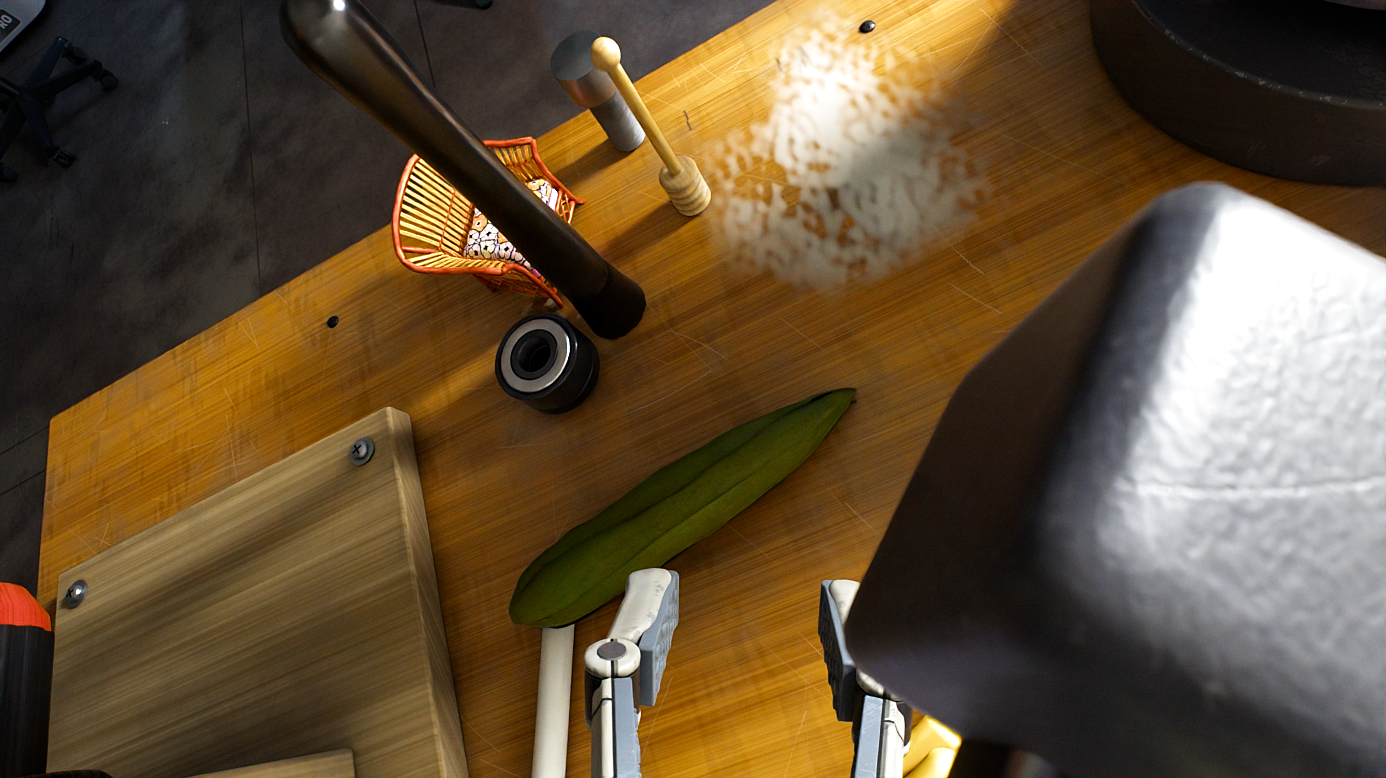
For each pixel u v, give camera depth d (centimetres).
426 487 37.6
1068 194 30.6
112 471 47.0
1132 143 30.3
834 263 33.4
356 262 45.0
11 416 211.1
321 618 35.1
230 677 36.0
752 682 28.9
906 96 34.9
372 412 40.6
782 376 32.6
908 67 35.3
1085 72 32.0
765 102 37.7
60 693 39.8
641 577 17.8
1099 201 30.0
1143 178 29.7
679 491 28.7
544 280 39.2
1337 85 23.8
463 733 32.6
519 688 32.3
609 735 12.3
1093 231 29.7
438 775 30.4
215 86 228.7
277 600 36.5
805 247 34.2
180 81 237.4
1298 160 26.5
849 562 29.0
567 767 30.4
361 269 44.7
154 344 197.8
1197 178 28.9
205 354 47.4
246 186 205.9
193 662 37.1
